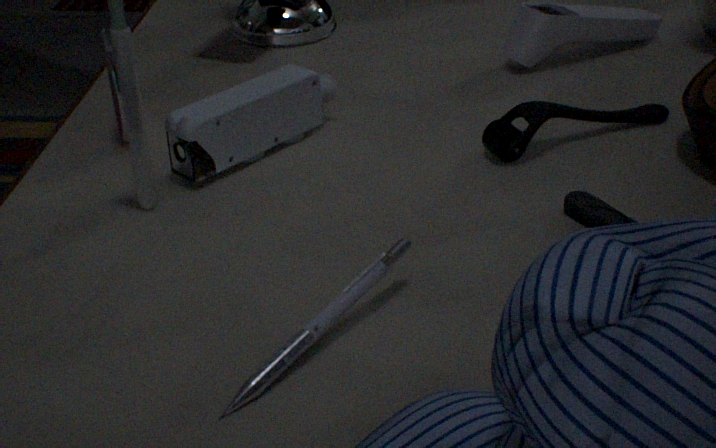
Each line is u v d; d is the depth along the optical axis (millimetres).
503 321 330
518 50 794
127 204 641
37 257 591
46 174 679
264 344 514
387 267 531
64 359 508
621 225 373
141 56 857
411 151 694
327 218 620
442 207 627
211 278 567
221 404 476
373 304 541
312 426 461
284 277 566
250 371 496
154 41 887
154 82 809
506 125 671
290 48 864
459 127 724
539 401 295
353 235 602
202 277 568
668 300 290
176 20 931
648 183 646
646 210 618
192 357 507
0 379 497
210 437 457
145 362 505
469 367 494
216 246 596
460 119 735
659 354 283
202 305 545
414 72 812
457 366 495
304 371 495
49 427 466
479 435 378
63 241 605
